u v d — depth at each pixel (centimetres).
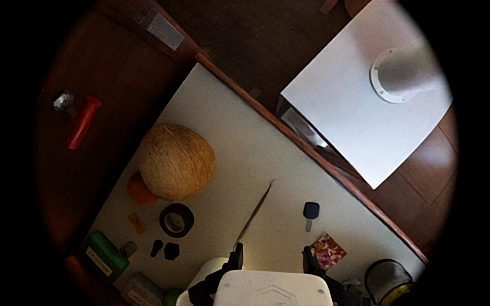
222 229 34.7
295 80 42.1
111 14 15.6
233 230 34.4
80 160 27.8
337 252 31.4
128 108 29.9
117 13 16.1
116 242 39.1
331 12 101.6
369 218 30.5
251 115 31.3
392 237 30.3
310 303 13.5
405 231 110.8
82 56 17.2
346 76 40.4
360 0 82.6
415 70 26.8
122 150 36.9
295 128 100.1
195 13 113.0
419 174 105.5
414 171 105.8
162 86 33.6
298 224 32.5
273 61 110.4
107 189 42.2
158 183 23.3
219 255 35.5
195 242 35.9
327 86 41.3
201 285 18.2
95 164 32.1
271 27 107.9
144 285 36.6
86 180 32.7
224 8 110.2
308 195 31.6
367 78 39.7
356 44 39.1
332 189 30.9
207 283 18.5
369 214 30.5
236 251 22.4
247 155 32.2
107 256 36.1
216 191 33.9
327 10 101.5
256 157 32.0
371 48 38.7
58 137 21.1
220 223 34.6
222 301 14.2
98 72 20.4
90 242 36.4
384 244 30.7
